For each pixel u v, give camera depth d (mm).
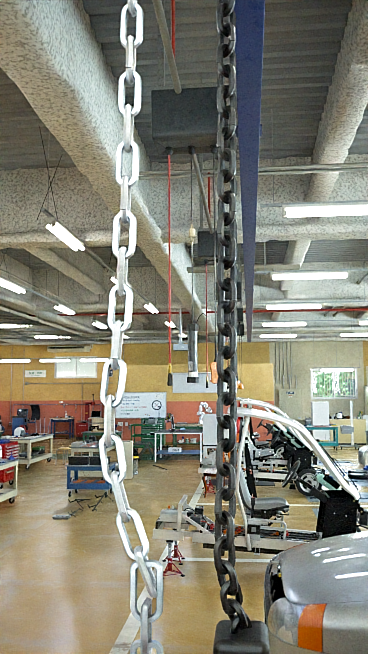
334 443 19323
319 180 6918
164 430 16958
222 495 396
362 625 3042
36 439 15460
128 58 399
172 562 6806
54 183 8284
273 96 6288
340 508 6225
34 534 8180
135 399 21853
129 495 11198
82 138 4781
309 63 5657
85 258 13358
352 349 24612
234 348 407
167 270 10015
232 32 432
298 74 5853
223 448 401
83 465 11034
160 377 21852
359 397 24402
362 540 4171
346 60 4529
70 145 4920
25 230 8262
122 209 391
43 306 14889
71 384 25617
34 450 16290
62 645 4598
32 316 17045
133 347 25509
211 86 3801
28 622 5060
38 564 6758
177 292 12231
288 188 7956
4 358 24448
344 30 5197
